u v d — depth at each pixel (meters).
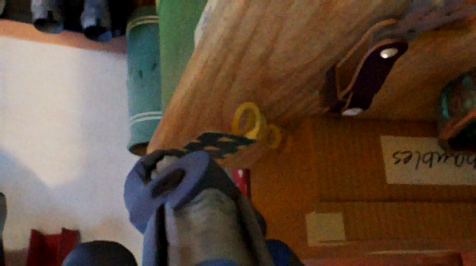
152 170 0.089
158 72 1.447
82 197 1.481
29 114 1.494
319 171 0.409
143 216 0.070
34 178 1.448
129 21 1.533
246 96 0.373
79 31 1.593
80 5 1.497
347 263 0.972
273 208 0.498
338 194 0.408
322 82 0.349
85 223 1.463
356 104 0.316
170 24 0.496
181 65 0.440
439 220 0.429
